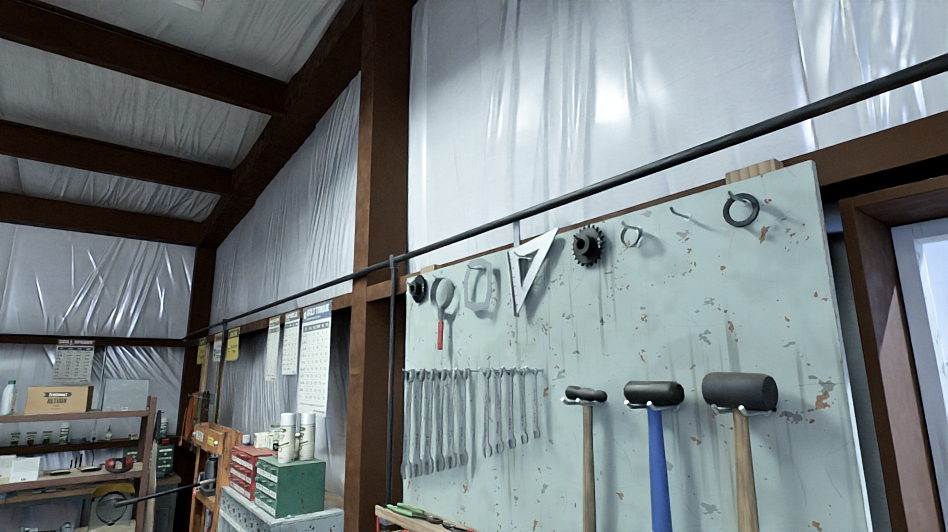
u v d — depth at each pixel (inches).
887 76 31.08
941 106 36.68
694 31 52.03
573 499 44.74
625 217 43.86
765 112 46.02
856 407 37.78
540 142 68.83
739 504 31.82
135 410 132.26
